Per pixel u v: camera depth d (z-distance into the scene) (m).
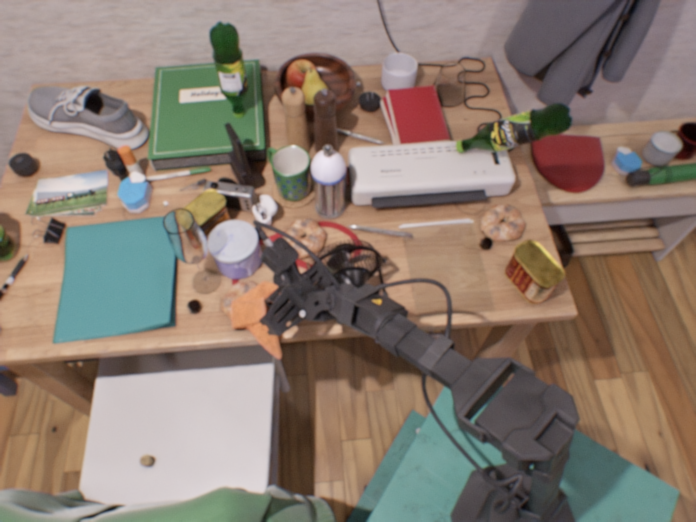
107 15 1.252
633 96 1.621
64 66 1.362
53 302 1.058
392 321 0.740
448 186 1.130
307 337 1.026
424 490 0.941
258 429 1.209
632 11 1.205
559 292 1.064
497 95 1.347
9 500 0.802
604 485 0.944
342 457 1.609
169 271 1.069
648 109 1.676
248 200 1.123
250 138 1.217
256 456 1.179
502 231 1.112
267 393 1.250
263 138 1.217
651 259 1.956
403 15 1.317
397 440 1.622
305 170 1.098
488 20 1.349
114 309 1.045
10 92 1.418
